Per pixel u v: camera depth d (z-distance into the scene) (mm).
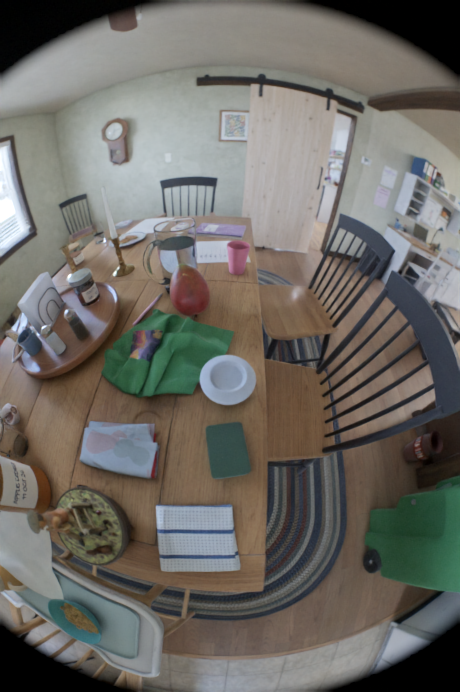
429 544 259
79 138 1122
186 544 228
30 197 1162
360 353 1464
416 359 1448
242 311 567
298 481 908
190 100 1009
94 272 706
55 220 1731
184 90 887
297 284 1990
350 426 525
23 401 351
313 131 1193
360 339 1559
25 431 307
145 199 2021
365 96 622
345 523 726
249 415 387
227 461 303
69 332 454
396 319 1783
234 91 922
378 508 750
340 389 1263
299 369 810
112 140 1236
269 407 707
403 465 893
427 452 739
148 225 1040
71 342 433
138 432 345
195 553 218
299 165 1567
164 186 1268
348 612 302
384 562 409
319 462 967
